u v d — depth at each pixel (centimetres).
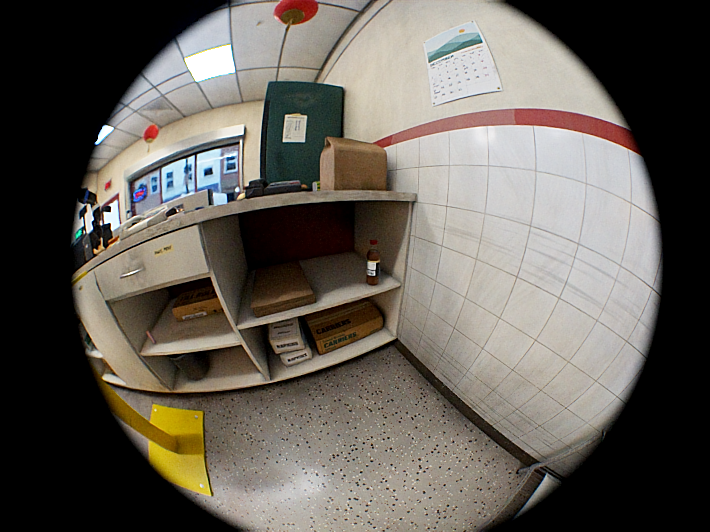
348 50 69.5
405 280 83.5
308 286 68.9
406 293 85.5
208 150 161.0
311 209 101.1
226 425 37.9
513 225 34.9
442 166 51.1
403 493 20.9
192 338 43.8
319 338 81.2
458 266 55.4
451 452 36.4
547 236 26.2
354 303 111.2
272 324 75.7
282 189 48.5
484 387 45.9
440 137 47.2
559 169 17.9
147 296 37.7
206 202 54.4
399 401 68.3
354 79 78.4
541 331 28.6
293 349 73.1
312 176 115.4
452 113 38.7
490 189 38.5
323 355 84.7
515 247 35.6
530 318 32.3
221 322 57.9
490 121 29.3
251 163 212.9
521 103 17.8
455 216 52.4
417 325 81.4
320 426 53.7
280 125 86.6
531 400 25.9
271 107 76.0
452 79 30.6
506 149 29.4
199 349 41.1
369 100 73.4
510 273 38.1
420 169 60.4
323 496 18.8
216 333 51.1
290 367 74.3
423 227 67.1
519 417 27.6
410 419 57.8
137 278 19.4
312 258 112.2
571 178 15.7
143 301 33.3
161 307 49.5
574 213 17.7
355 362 93.5
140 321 27.1
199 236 32.5
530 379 28.9
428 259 68.2
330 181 62.1
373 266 76.0
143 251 20.2
